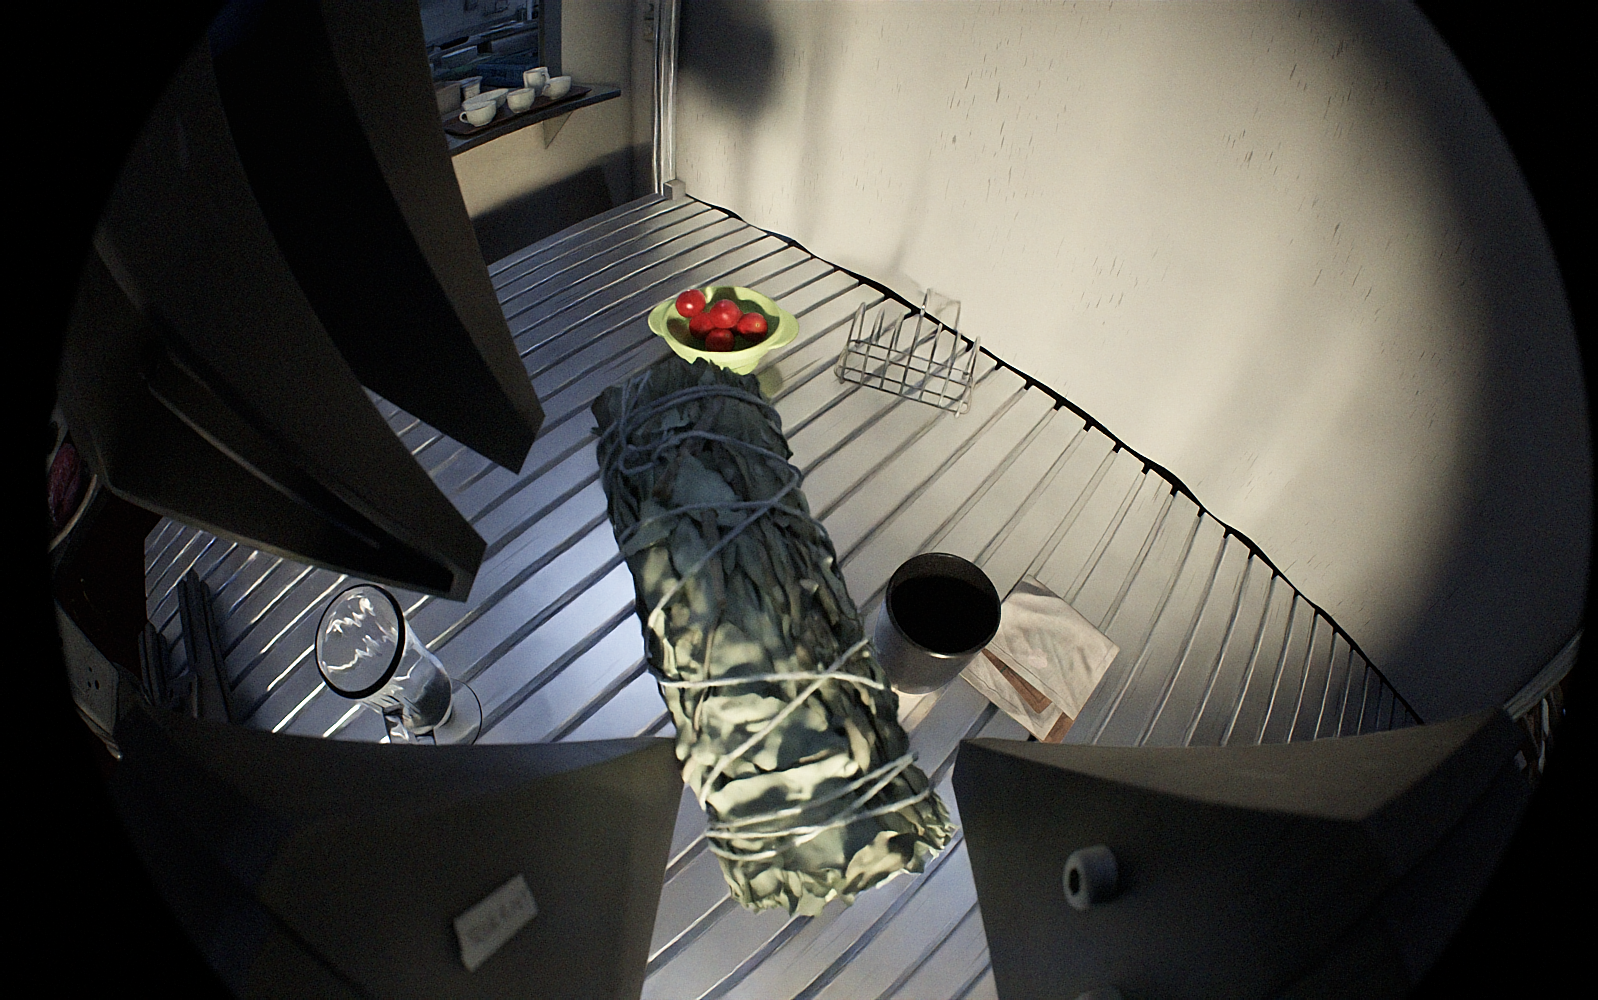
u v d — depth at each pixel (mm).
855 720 87
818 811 79
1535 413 187
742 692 87
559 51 1371
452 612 437
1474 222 182
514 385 82
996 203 588
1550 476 179
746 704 85
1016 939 57
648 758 79
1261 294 435
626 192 2021
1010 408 658
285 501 59
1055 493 588
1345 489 446
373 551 67
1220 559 566
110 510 418
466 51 2257
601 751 69
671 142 842
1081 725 438
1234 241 423
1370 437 398
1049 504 578
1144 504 594
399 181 54
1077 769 53
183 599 323
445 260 66
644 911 67
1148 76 382
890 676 412
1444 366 286
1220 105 348
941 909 342
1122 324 574
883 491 566
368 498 53
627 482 107
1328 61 228
